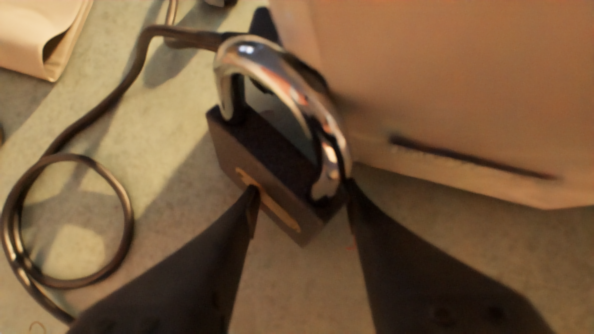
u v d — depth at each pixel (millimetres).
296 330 161
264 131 121
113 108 201
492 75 51
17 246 197
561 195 100
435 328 59
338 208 113
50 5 217
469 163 91
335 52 58
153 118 195
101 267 188
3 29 208
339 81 69
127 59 204
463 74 53
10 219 196
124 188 189
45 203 202
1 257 204
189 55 195
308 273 164
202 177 183
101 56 209
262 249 170
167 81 196
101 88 205
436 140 86
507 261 147
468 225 152
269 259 169
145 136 194
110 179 187
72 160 190
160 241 183
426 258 78
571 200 102
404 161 116
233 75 90
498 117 64
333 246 163
